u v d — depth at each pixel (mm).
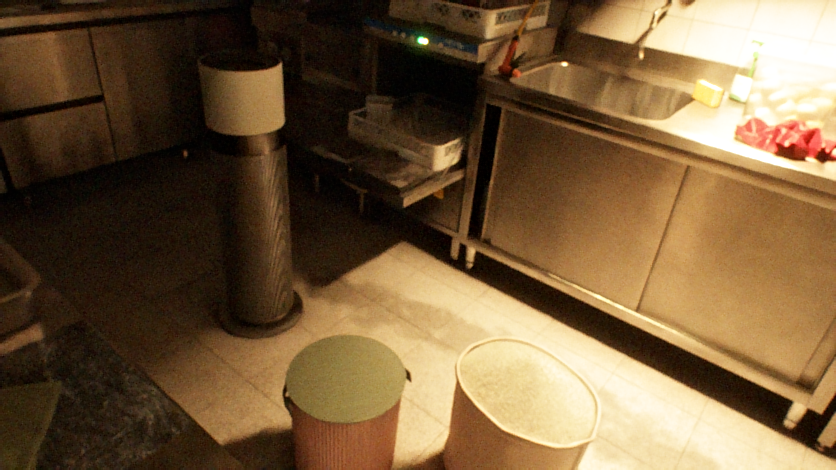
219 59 1702
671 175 1763
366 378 1464
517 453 1318
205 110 1683
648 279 1965
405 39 2208
